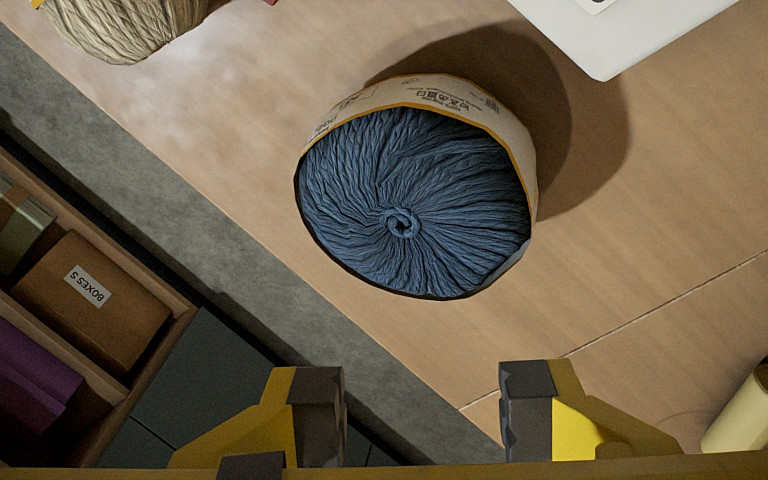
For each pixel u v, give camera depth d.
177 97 0.369
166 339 1.588
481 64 0.321
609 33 0.259
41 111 1.600
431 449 1.865
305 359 1.804
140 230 1.713
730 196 0.325
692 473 0.096
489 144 0.283
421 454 1.885
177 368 1.530
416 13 0.316
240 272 1.705
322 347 1.768
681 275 0.352
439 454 1.868
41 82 1.559
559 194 0.345
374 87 0.310
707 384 0.382
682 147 0.318
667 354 0.378
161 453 1.394
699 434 0.401
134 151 1.594
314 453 0.138
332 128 0.296
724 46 0.292
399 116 0.285
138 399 1.450
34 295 1.469
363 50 0.331
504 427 0.148
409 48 0.325
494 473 0.100
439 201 0.283
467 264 0.299
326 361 1.790
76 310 1.510
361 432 1.859
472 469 0.101
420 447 1.871
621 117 0.318
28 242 1.608
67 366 1.438
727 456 0.100
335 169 0.296
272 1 0.306
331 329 1.729
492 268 0.314
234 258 1.687
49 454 1.546
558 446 0.134
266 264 1.672
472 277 0.306
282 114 0.359
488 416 0.433
